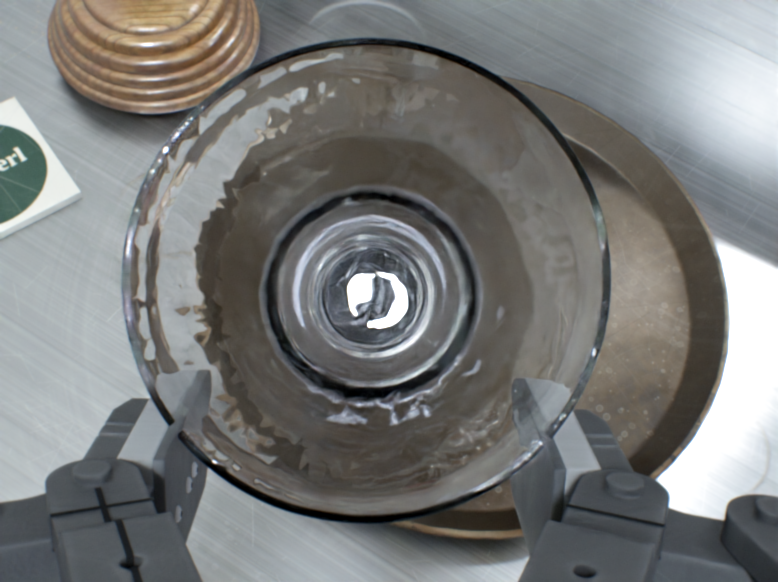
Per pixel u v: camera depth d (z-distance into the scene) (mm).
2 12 736
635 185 698
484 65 746
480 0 777
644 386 626
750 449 614
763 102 749
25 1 742
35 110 696
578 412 170
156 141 691
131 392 602
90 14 664
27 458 578
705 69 761
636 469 589
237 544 563
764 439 618
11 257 639
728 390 632
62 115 695
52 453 580
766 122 740
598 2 786
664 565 128
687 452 610
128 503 124
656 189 689
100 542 106
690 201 674
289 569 559
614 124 701
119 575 101
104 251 647
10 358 606
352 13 761
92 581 99
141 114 701
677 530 133
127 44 655
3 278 632
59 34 678
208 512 571
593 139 709
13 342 612
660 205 687
